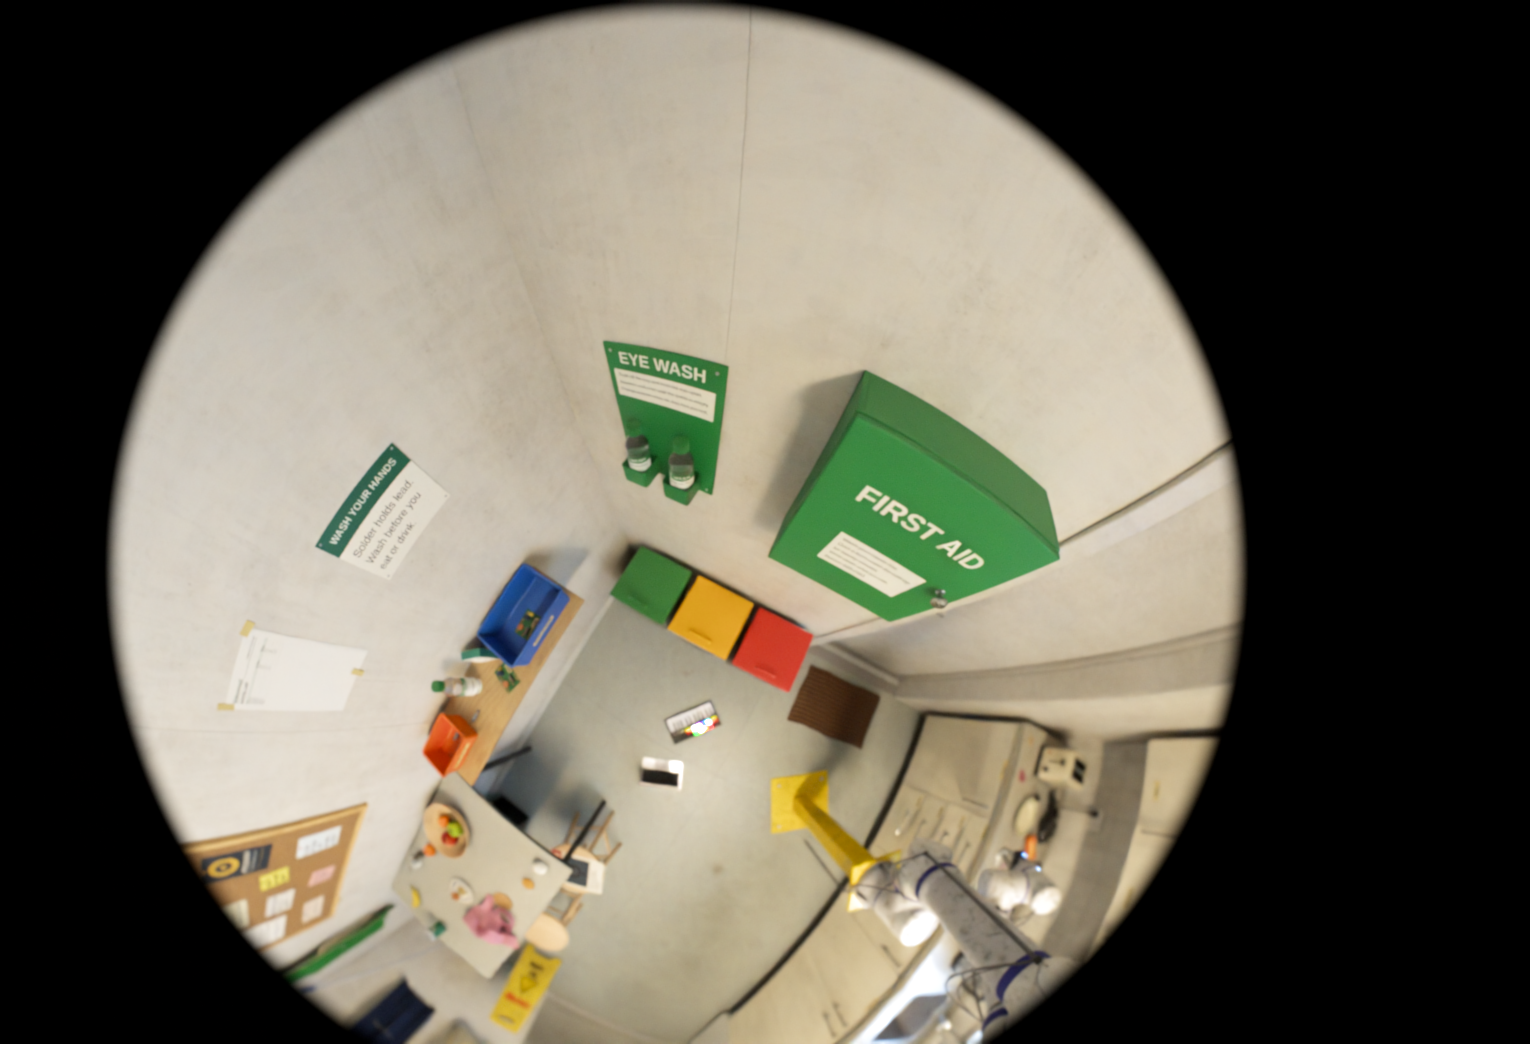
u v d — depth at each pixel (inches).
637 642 70.66
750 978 30.88
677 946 37.50
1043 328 4.23
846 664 65.90
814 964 25.46
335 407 9.42
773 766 57.58
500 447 24.43
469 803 31.90
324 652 13.50
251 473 5.83
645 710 64.23
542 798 55.27
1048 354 4.79
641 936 39.05
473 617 31.21
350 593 15.18
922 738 51.17
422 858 26.14
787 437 19.89
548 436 29.60
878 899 17.74
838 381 13.79
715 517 36.53
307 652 11.94
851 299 9.31
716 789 56.20
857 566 19.64
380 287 7.61
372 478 14.06
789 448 20.71
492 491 26.25
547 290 16.13
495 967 17.46
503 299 15.45
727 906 42.73
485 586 31.29
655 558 56.70
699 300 13.38
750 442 22.45
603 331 18.53
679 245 10.45
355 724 17.27
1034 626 21.58
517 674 32.99
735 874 46.69
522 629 34.93
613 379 22.90
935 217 3.94
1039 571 12.36
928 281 6.40
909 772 48.36
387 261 6.83
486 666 33.36
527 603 36.50
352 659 16.35
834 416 16.04
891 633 47.61
